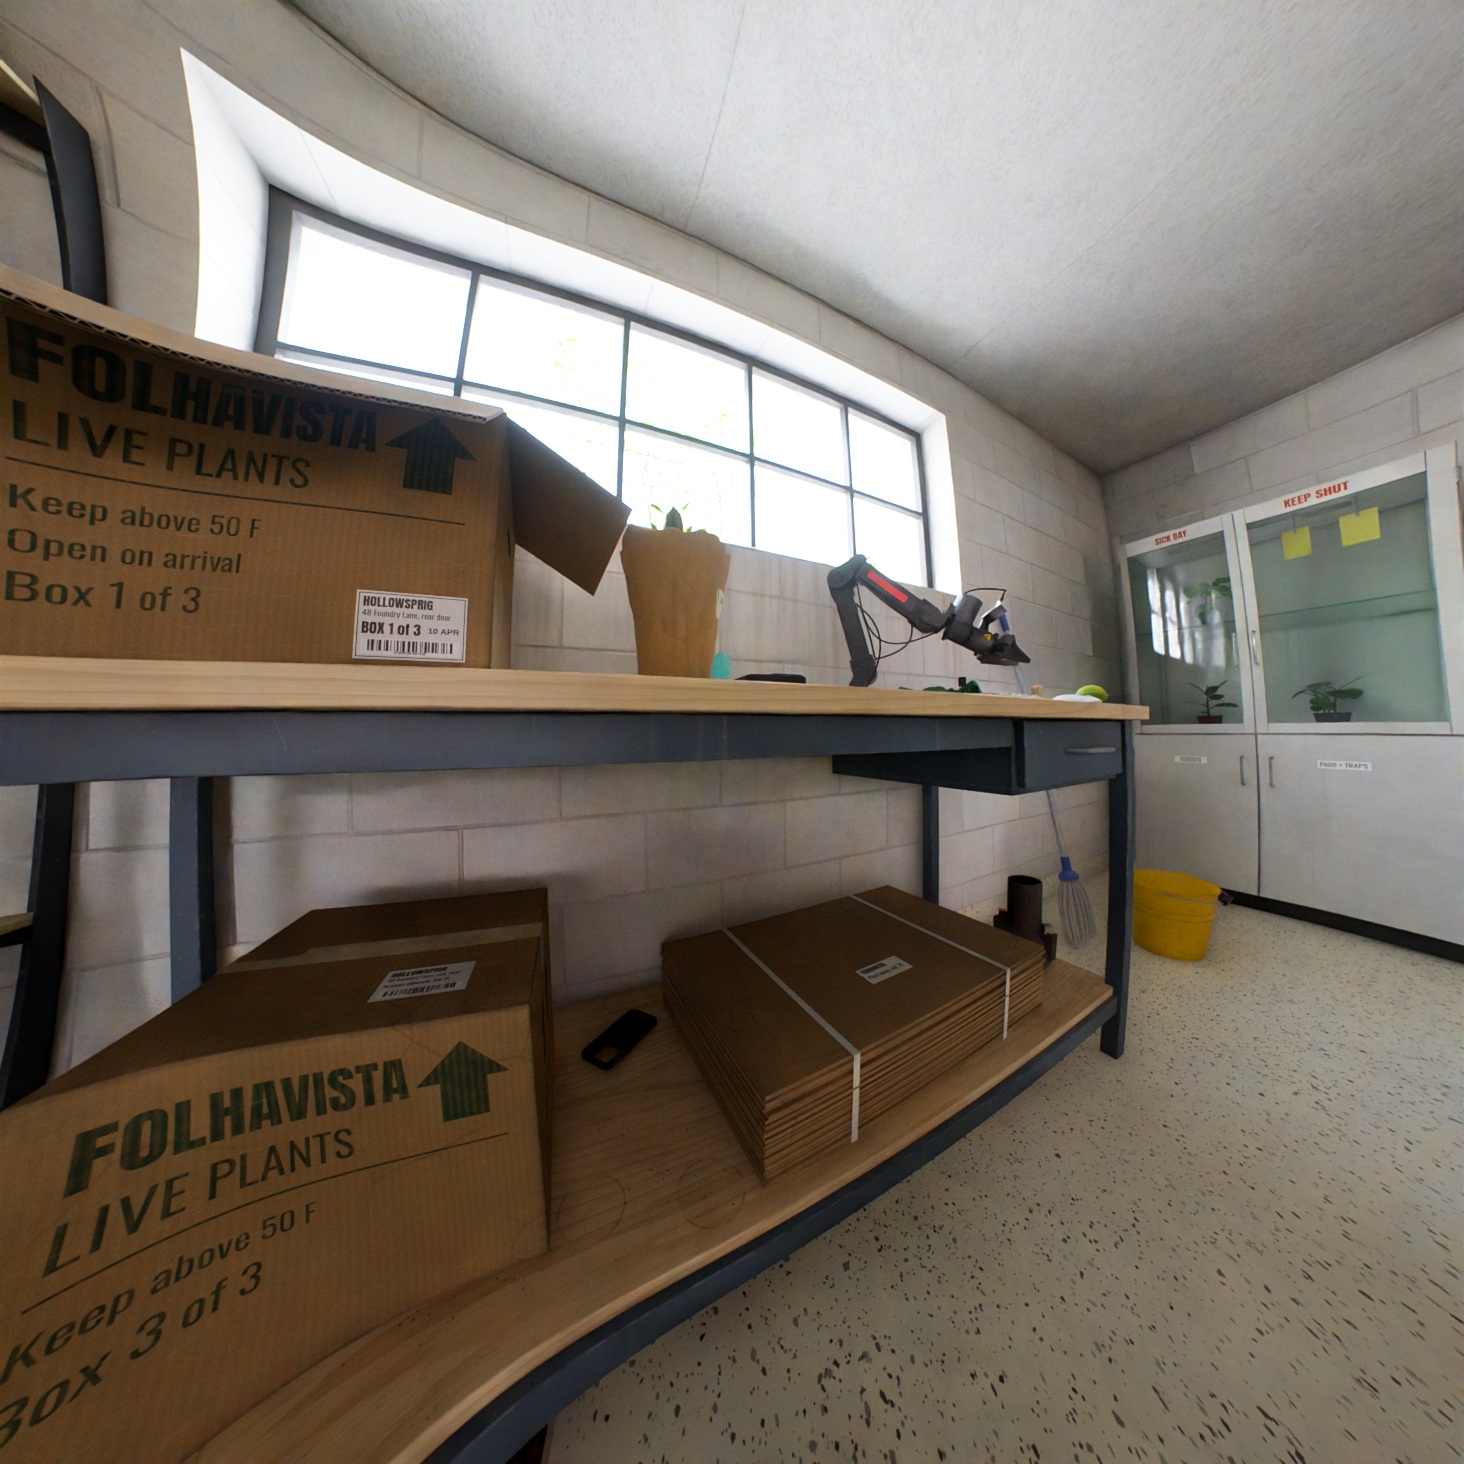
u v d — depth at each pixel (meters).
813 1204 0.470
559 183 0.943
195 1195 0.296
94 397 0.276
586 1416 0.378
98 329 0.203
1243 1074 0.743
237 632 0.316
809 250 1.158
